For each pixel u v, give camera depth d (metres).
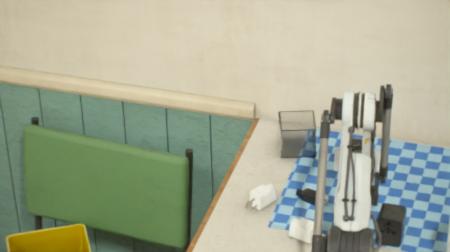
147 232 3.009
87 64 2.986
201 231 2.552
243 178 2.699
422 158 2.744
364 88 2.789
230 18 2.792
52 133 2.999
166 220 2.974
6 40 3.019
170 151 3.050
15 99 3.107
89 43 2.949
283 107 2.885
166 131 3.020
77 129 3.100
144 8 2.846
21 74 3.043
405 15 2.655
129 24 2.884
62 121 3.101
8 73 3.052
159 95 2.951
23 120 3.138
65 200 3.061
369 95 2.175
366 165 2.153
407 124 2.808
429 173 2.697
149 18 2.858
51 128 3.021
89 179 3.008
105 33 2.919
